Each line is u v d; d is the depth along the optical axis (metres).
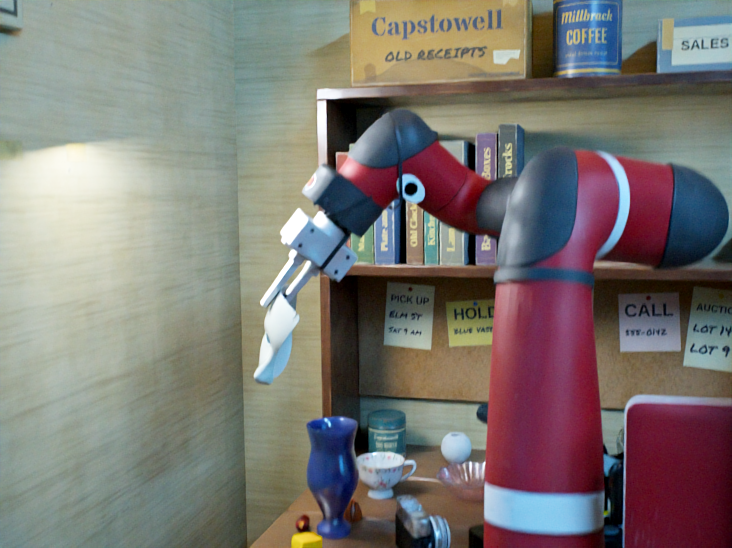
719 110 1.573
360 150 1.142
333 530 1.309
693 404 0.655
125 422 1.415
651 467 0.663
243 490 1.893
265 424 1.877
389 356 1.772
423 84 1.512
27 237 1.166
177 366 1.588
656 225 0.797
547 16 1.638
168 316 1.552
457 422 1.761
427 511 1.415
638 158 1.618
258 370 1.190
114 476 1.385
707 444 0.651
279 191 1.818
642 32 1.595
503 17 1.481
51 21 1.211
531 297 0.752
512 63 1.484
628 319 1.637
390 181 1.139
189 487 1.641
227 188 1.791
